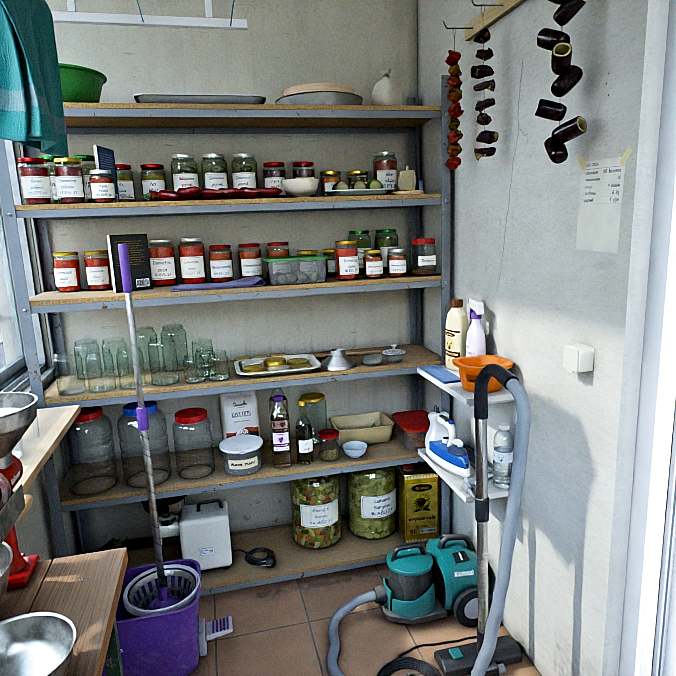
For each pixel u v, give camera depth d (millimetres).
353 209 2297
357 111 1902
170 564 1925
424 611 1941
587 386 1403
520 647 1850
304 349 2390
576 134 1270
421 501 2295
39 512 1874
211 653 1877
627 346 1269
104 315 2176
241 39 2101
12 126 1154
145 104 1748
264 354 2353
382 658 1825
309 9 2135
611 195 1264
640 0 1140
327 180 2156
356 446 2239
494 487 1775
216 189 2048
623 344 1268
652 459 1280
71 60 1986
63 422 1630
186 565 1951
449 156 1839
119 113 1736
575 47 1341
